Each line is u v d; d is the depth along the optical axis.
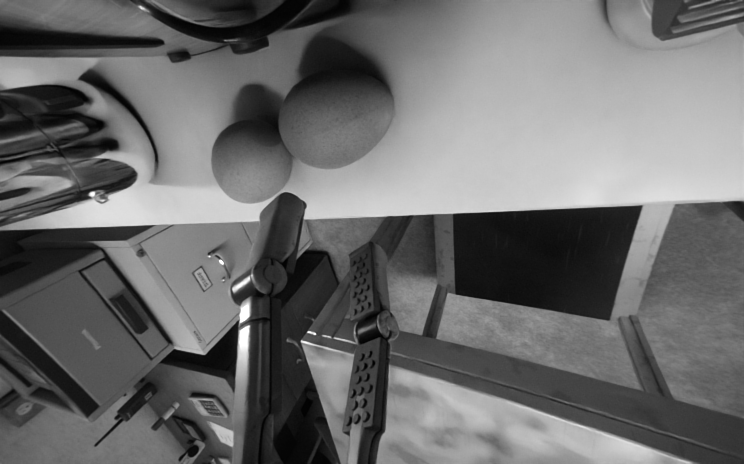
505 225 0.919
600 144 0.184
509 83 0.185
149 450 1.548
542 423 0.308
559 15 0.165
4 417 1.163
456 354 0.364
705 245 0.990
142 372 1.049
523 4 0.168
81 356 0.923
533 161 0.200
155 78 0.290
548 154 0.195
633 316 1.026
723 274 1.013
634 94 0.169
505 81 0.185
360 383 0.116
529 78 0.181
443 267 1.206
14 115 0.261
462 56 0.188
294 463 2.072
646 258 0.922
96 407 0.956
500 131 0.199
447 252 1.164
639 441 0.277
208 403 1.171
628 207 0.784
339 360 0.400
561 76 0.175
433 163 0.225
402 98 0.212
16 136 0.257
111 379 0.981
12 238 1.179
